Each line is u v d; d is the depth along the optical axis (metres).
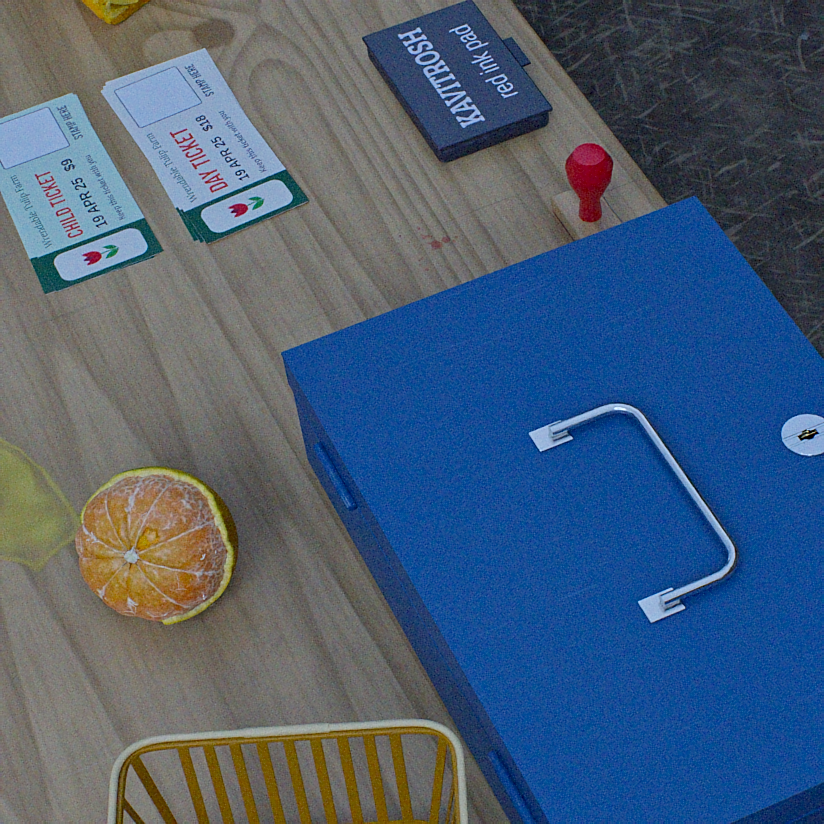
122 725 0.976
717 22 2.497
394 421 0.961
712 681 0.869
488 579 0.907
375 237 1.144
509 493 0.932
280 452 1.062
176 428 1.076
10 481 1.063
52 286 1.139
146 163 1.190
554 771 0.850
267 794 0.949
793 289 2.246
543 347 0.980
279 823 0.922
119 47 1.248
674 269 1.002
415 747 0.958
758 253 2.280
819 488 0.922
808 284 2.249
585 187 1.091
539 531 0.919
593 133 1.178
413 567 0.913
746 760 0.847
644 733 0.857
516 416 0.957
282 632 0.999
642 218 1.023
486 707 0.870
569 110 1.190
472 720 0.909
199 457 1.064
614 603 0.895
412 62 1.201
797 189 2.331
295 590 1.013
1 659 1.002
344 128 1.195
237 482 1.053
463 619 0.896
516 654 0.883
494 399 0.964
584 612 0.893
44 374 1.104
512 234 1.138
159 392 1.091
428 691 0.975
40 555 1.036
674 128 2.399
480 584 0.905
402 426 0.959
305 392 0.974
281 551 1.027
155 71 1.231
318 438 0.990
